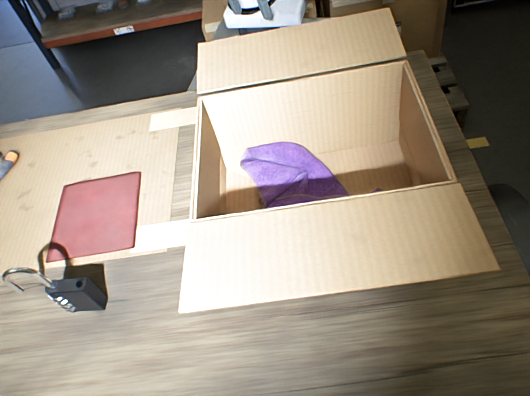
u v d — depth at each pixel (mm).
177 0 2525
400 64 615
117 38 2774
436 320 551
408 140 646
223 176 725
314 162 702
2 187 830
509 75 2003
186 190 750
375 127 705
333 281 418
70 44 2826
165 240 693
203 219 504
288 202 671
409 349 535
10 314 660
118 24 2477
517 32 2172
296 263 439
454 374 510
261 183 719
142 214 733
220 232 482
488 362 512
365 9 1757
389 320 560
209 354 573
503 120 1850
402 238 437
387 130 712
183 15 2455
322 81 629
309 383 531
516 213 768
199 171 558
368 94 653
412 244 430
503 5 2321
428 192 470
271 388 535
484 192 650
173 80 2408
